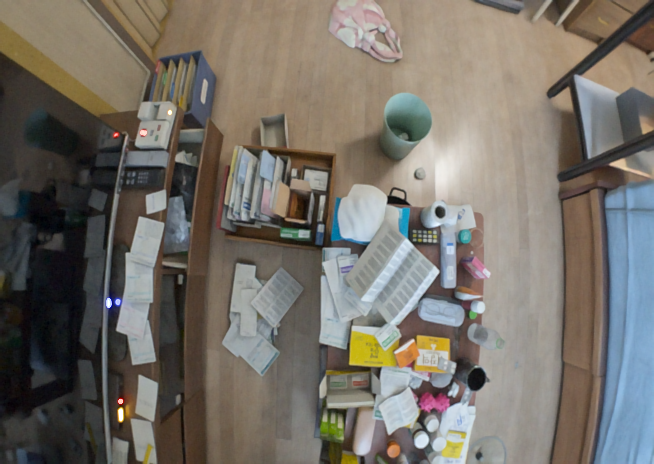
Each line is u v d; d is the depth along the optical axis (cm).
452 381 79.6
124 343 67.5
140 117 71.2
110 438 64.7
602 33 126.5
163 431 72.9
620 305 81.5
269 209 100.2
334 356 80.2
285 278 113.3
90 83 82.7
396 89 125.9
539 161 123.7
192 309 98.7
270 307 107.0
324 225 100.9
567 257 114.5
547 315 114.4
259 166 96.0
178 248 87.3
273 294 109.6
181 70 108.1
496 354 112.1
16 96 35.2
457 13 133.7
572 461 90.6
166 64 109.4
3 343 34.4
